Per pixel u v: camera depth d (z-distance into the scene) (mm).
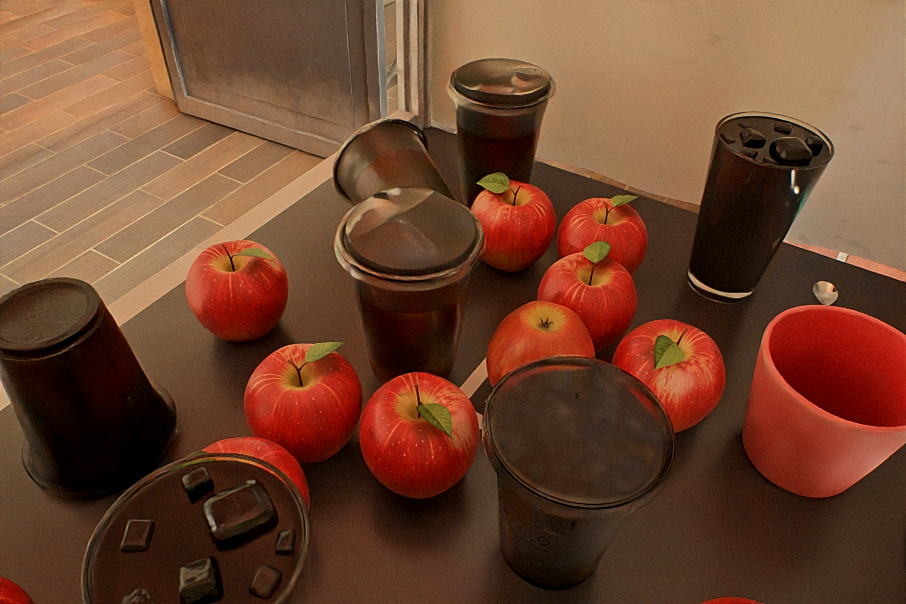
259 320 534
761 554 443
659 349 460
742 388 547
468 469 485
